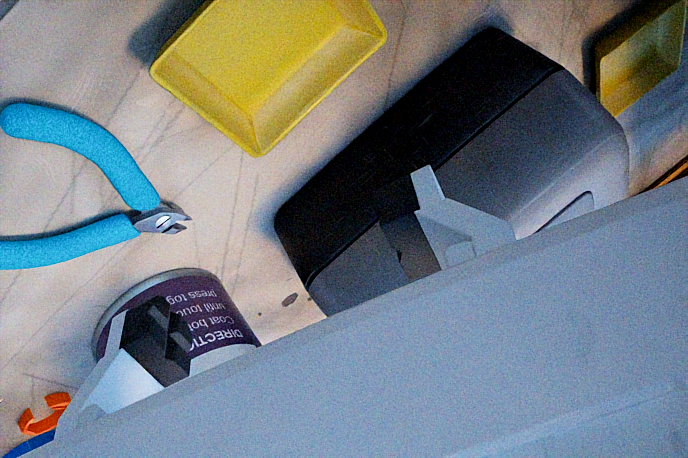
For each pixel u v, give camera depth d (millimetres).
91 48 228
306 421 107
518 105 315
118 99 256
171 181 314
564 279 97
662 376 82
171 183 315
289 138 334
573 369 89
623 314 89
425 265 149
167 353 170
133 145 282
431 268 150
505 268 104
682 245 90
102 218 308
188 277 374
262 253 407
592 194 321
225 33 251
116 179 280
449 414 95
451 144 330
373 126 355
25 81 224
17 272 304
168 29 240
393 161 345
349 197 354
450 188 329
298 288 466
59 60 225
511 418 90
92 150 258
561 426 87
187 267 378
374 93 337
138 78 253
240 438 113
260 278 429
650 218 95
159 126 281
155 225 319
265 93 292
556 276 98
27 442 427
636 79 444
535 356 93
